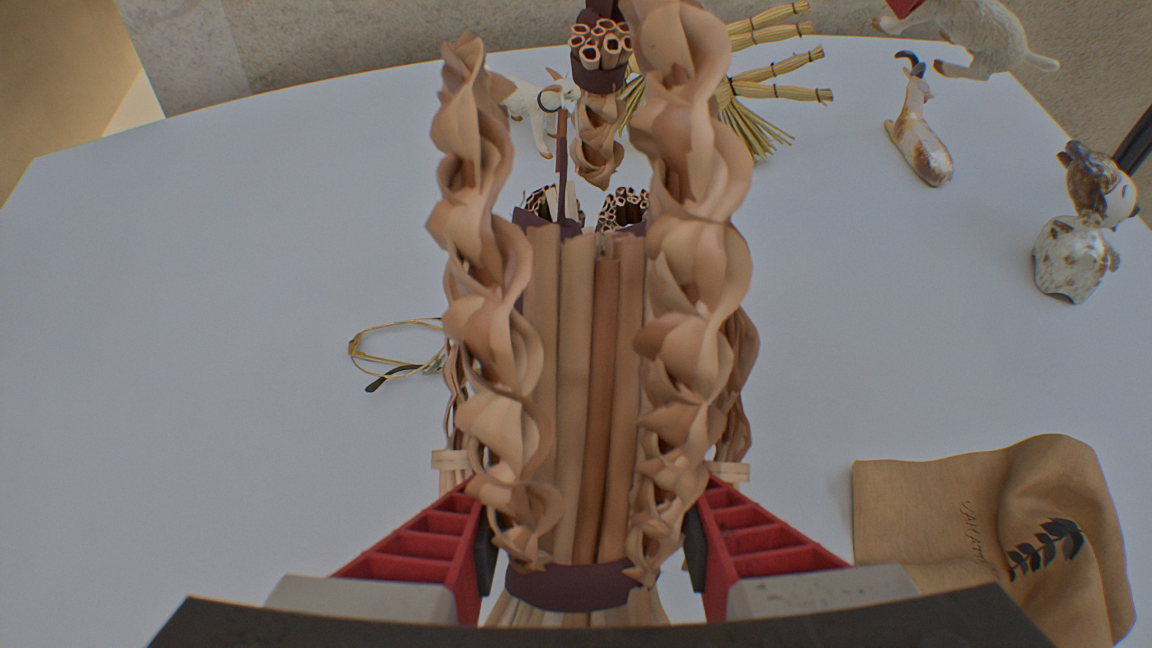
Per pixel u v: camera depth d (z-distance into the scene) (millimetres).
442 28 651
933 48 673
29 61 1530
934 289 452
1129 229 495
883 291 451
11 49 1465
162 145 586
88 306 459
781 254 473
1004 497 319
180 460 379
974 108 600
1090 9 690
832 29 708
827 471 371
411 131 568
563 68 623
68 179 568
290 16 600
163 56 594
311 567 341
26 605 313
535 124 523
